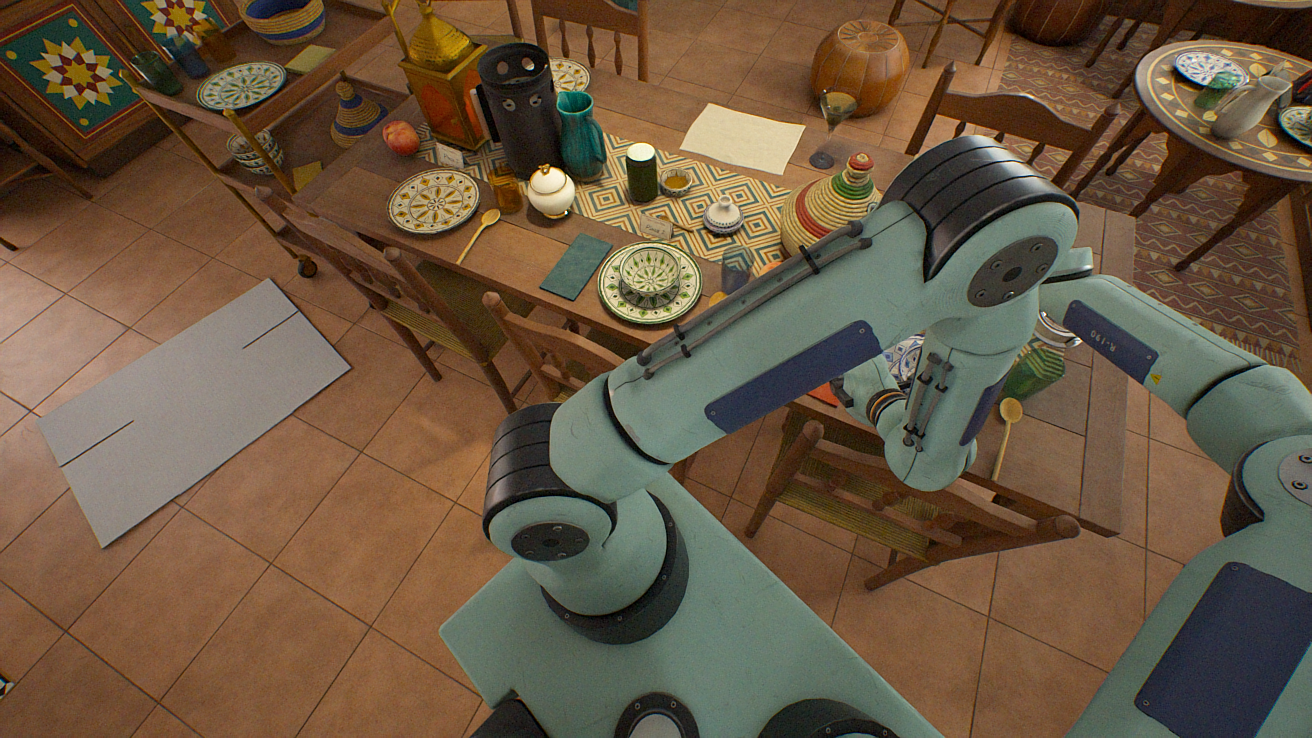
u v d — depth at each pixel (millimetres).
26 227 2369
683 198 1346
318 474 1760
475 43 1338
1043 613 1514
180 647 1505
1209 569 384
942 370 475
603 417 408
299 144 1856
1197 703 335
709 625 590
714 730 541
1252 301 2050
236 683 1458
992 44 2985
